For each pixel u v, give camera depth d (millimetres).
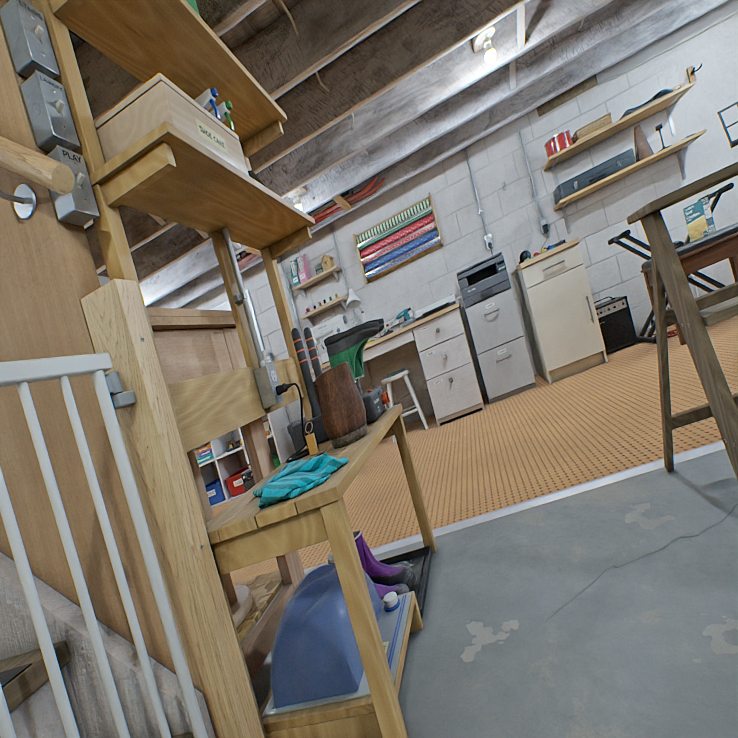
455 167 3824
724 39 3246
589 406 2331
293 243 1554
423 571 1422
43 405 851
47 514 876
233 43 1916
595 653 852
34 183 804
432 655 1039
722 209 3352
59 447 851
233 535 837
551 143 3428
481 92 2948
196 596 802
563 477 1642
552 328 3173
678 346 2725
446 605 1203
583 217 3604
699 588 895
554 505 1481
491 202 3776
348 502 2527
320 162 2819
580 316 3118
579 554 1169
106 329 795
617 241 3314
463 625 1094
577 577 1085
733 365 2006
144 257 3234
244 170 1109
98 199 847
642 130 3437
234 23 1499
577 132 3555
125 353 790
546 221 3634
